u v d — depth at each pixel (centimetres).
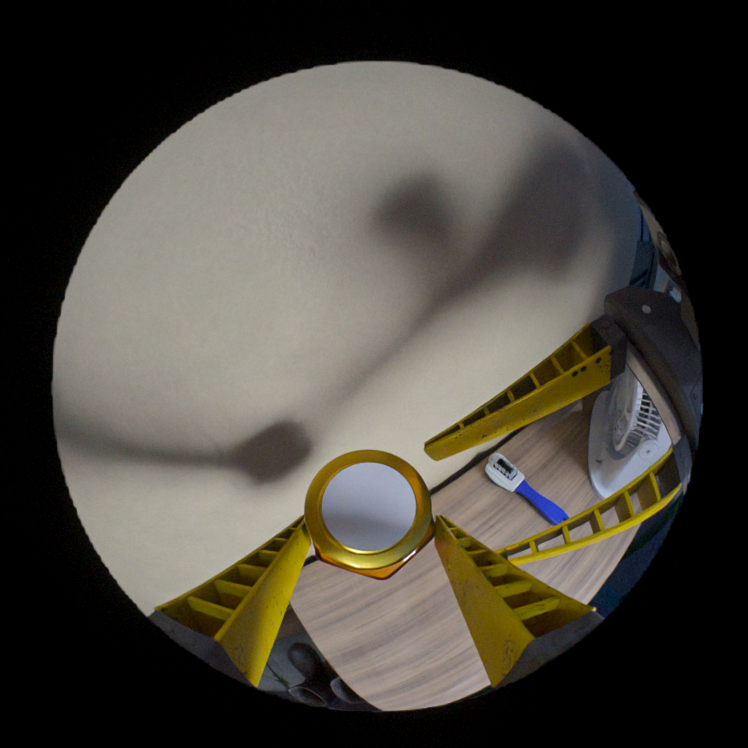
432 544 36.9
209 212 10.1
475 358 28.6
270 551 9.2
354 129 10.7
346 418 23.4
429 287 19.9
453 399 30.9
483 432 14.3
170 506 18.3
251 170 9.9
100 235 6.8
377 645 26.9
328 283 15.8
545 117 13.4
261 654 5.2
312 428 22.0
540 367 13.2
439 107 11.3
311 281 15.2
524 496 40.6
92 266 7.4
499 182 17.0
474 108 11.9
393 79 8.8
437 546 13.2
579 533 34.4
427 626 28.5
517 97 11.1
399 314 20.0
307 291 15.4
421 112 11.2
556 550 8.4
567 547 8.2
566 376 12.0
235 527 24.2
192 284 11.7
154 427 14.4
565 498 39.2
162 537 19.6
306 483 25.9
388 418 26.5
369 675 23.3
